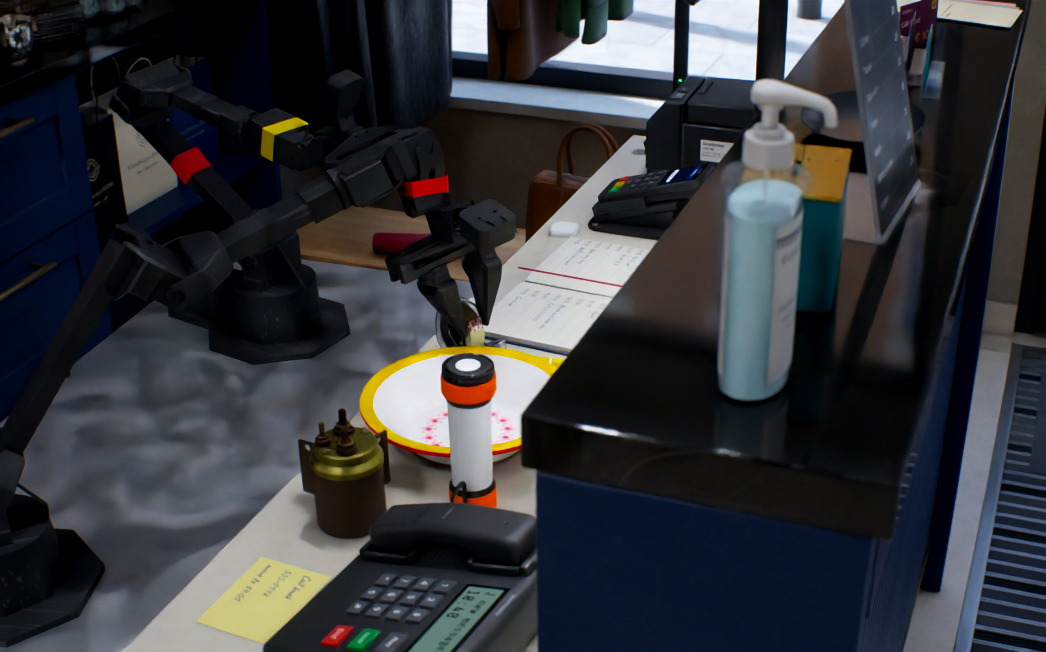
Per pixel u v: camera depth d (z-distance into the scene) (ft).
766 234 2.679
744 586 2.800
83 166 7.868
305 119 10.184
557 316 5.508
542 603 3.025
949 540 8.343
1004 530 8.392
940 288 3.323
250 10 9.391
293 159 6.090
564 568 2.959
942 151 4.186
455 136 11.933
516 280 5.881
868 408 2.824
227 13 9.472
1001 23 5.533
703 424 2.782
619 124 11.034
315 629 3.693
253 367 6.376
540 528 2.937
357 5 9.301
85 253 8.015
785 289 2.766
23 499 4.932
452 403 4.101
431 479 4.536
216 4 8.774
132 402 6.100
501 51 9.490
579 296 5.665
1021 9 5.789
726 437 2.736
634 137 7.469
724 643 2.882
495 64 9.352
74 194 7.833
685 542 2.810
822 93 4.707
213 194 6.522
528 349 5.329
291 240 6.556
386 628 3.625
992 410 9.715
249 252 4.717
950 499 7.593
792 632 2.804
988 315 10.725
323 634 3.661
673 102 6.662
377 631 3.603
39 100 7.415
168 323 6.792
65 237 7.821
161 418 5.974
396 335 6.639
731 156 4.155
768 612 2.805
